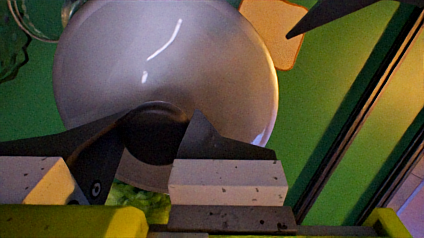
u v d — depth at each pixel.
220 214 0.066
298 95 0.367
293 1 0.330
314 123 0.381
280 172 0.068
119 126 0.112
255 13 0.320
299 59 0.352
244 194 0.066
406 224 1.402
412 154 0.382
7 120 0.362
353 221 0.438
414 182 1.323
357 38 0.347
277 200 0.068
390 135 0.392
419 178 1.317
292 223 0.064
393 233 0.062
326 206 0.427
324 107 0.374
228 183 0.064
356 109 0.369
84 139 0.086
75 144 0.081
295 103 0.371
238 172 0.068
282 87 0.363
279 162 0.072
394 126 0.388
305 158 0.398
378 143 0.395
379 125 0.386
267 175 0.067
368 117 0.382
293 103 0.371
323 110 0.376
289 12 0.321
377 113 0.380
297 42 0.333
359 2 0.090
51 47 0.335
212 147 0.081
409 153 0.392
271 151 0.080
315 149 0.394
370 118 0.382
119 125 0.112
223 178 0.066
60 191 0.071
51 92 0.353
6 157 0.071
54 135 0.089
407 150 0.394
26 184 0.062
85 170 0.084
